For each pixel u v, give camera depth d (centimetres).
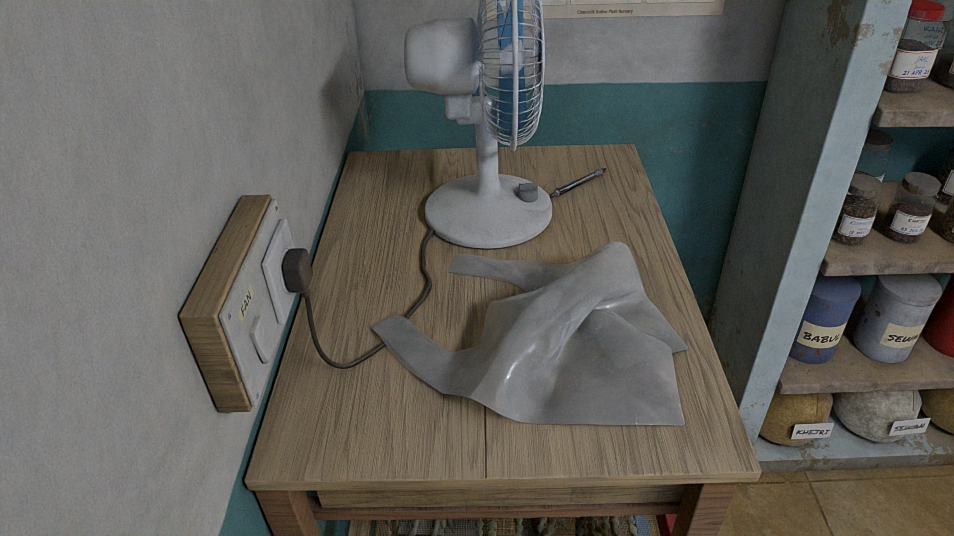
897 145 156.5
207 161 64.2
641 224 105.4
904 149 157.2
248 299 62.9
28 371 38.0
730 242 172.8
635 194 112.5
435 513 82.6
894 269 138.1
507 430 74.3
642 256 98.8
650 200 110.9
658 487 79.8
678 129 154.6
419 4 137.1
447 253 101.0
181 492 56.8
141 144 51.7
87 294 44.1
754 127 154.1
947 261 136.8
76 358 42.7
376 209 111.4
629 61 144.5
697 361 81.6
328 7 115.5
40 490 38.6
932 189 133.4
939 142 155.9
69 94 42.4
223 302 58.5
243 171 73.8
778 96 141.1
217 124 66.7
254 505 74.2
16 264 37.2
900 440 186.3
